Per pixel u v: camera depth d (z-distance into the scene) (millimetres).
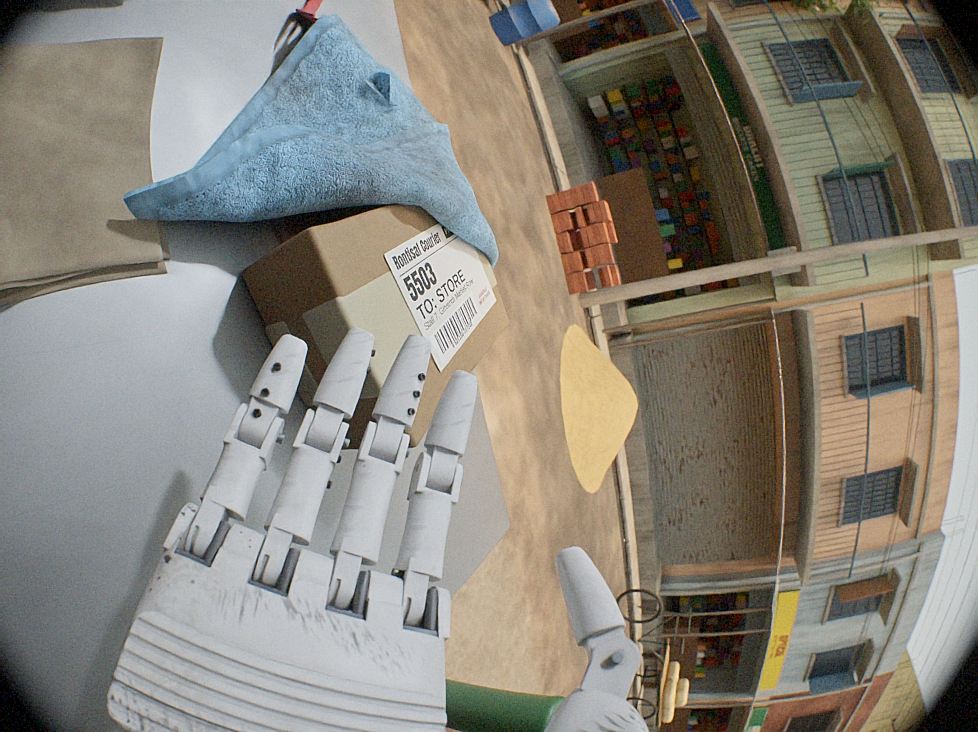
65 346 98
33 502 76
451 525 294
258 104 184
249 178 146
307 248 150
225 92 167
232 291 171
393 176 183
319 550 189
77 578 83
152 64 115
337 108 218
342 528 103
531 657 2567
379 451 123
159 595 60
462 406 137
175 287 144
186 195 127
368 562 103
